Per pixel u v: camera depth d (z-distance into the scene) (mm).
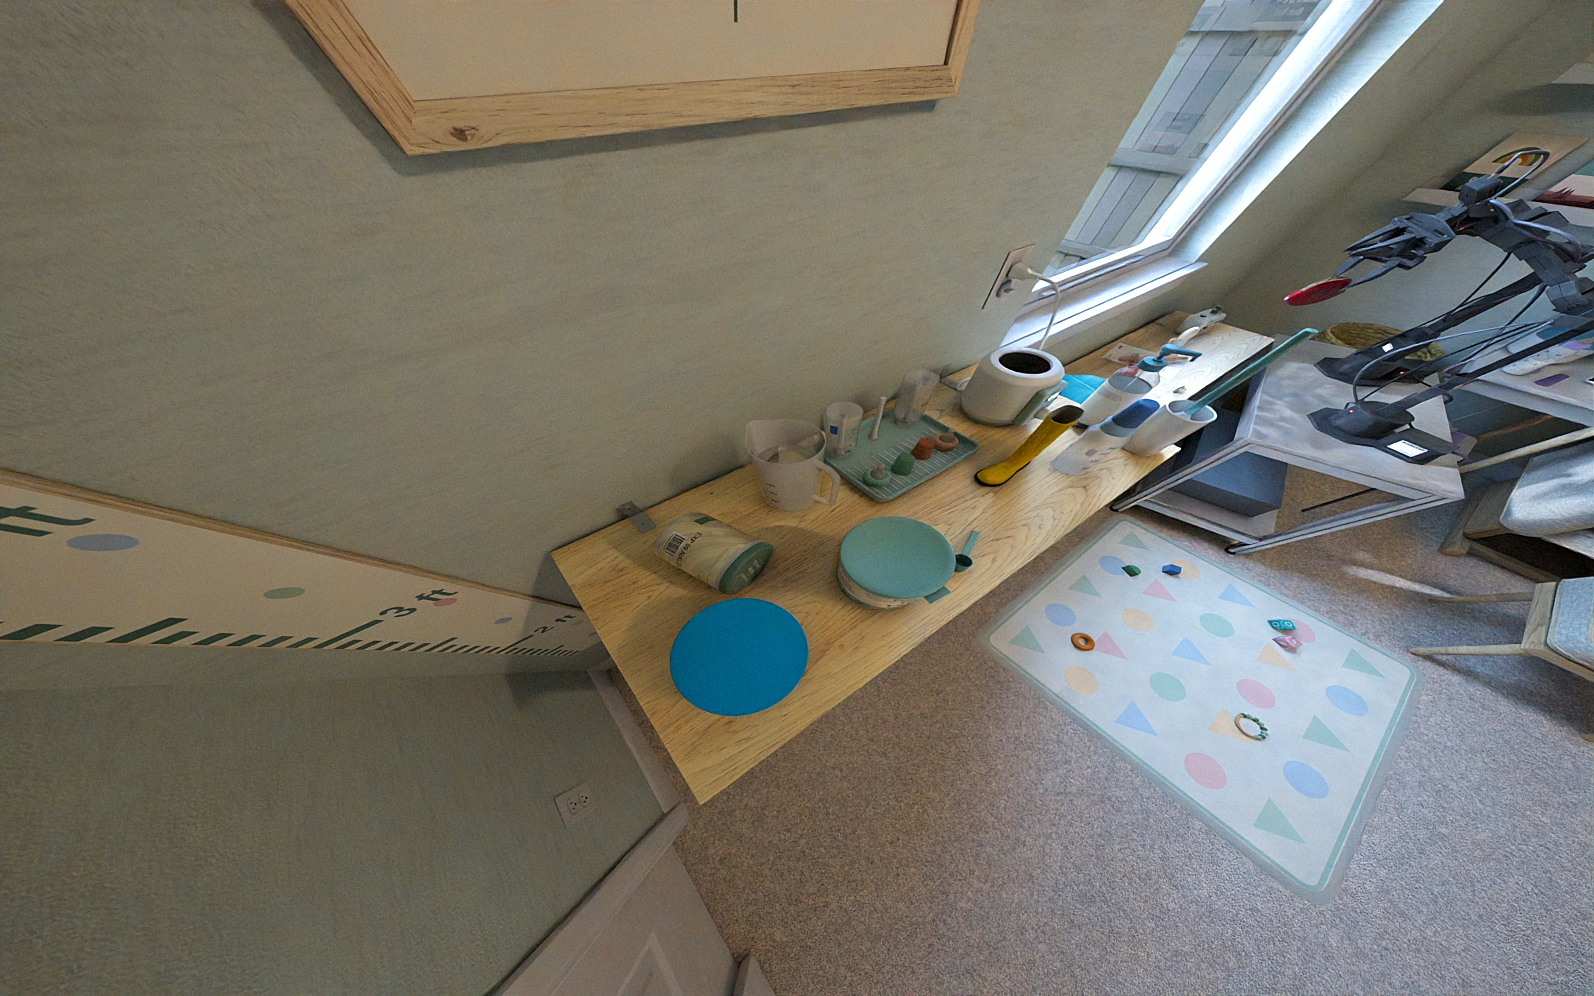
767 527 580
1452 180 1311
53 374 207
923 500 609
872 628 481
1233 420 1614
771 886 916
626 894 662
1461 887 902
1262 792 1011
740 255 366
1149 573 1414
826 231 396
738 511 600
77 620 299
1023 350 649
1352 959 835
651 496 607
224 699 430
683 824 953
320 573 383
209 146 180
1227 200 1056
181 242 196
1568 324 768
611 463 498
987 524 579
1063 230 638
